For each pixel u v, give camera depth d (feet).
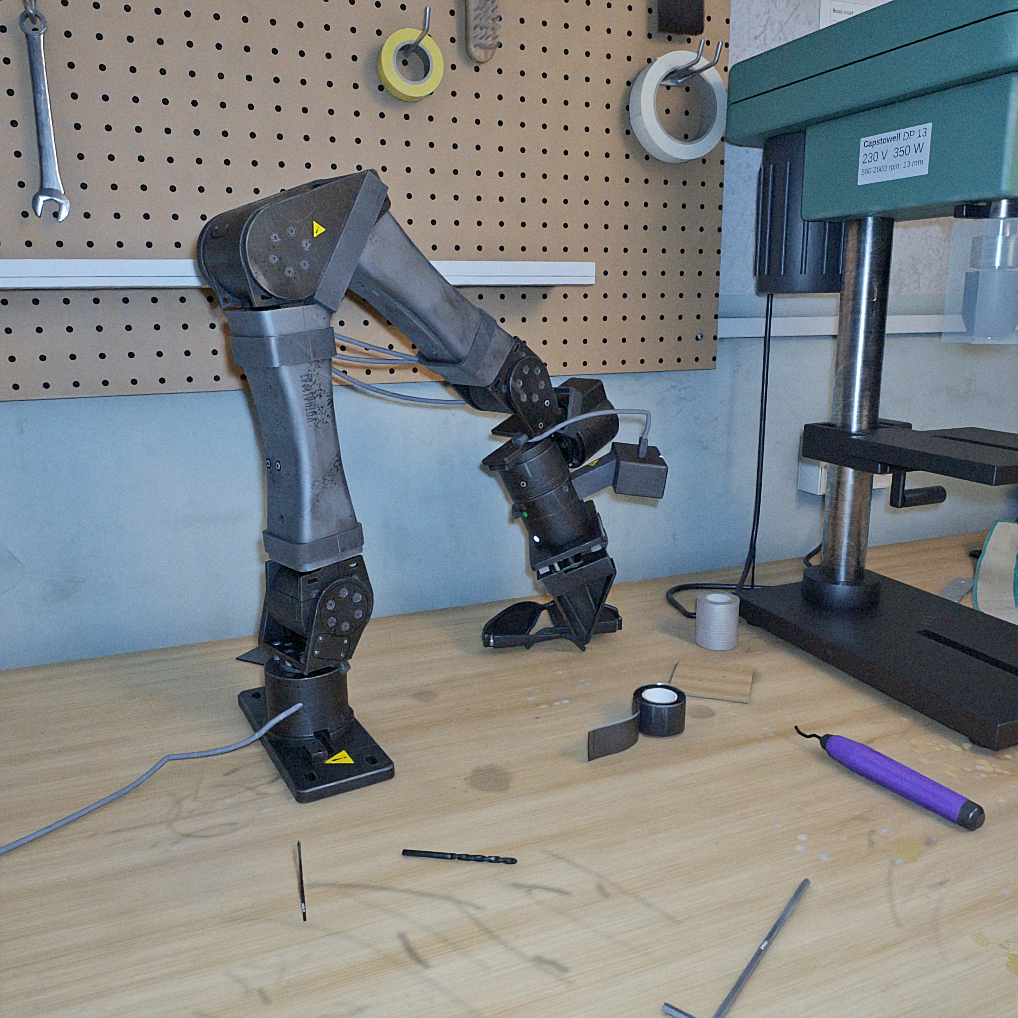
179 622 3.031
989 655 2.578
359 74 2.807
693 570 3.809
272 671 2.232
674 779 2.116
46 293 2.608
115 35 2.533
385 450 3.178
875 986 1.466
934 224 3.909
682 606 3.246
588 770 2.161
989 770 2.133
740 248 3.557
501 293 3.142
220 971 1.515
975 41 2.120
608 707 2.495
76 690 2.631
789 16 3.419
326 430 2.099
